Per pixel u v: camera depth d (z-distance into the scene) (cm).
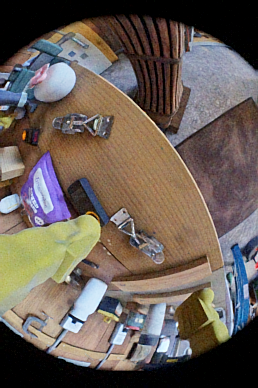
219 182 84.9
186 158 90.1
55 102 15.4
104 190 18.0
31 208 21.1
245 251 84.0
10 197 29.1
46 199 19.5
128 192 16.8
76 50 31.8
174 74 26.9
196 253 16.4
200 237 15.3
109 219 19.5
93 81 12.3
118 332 27.3
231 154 71.9
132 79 76.6
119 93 12.3
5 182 23.0
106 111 13.8
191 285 19.6
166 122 69.7
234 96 44.1
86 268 29.5
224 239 97.7
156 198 15.8
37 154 21.1
